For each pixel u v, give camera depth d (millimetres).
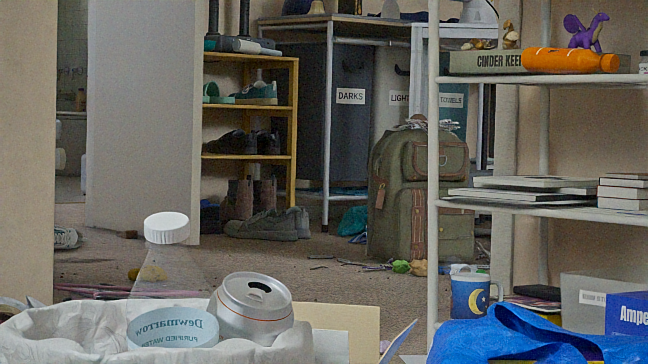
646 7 2481
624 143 2523
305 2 5158
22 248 2380
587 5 2587
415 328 2728
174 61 4299
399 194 3863
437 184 2410
